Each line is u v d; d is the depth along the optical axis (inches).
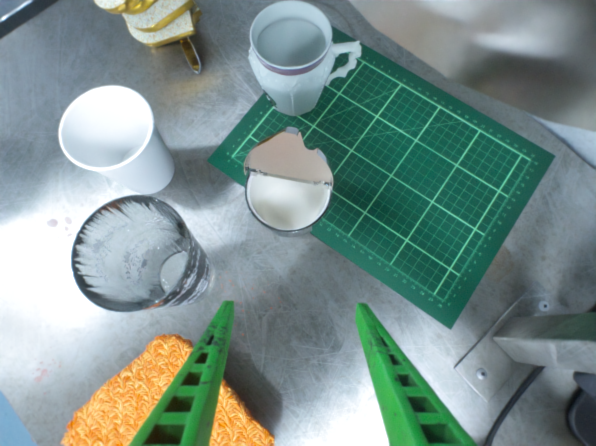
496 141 16.40
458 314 14.59
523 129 16.66
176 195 16.09
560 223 15.57
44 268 15.37
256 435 11.80
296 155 12.10
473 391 14.01
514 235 15.47
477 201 15.73
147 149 13.14
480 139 16.43
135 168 13.38
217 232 15.66
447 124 16.64
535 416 13.77
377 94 17.06
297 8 14.25
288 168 12.61
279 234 13.47
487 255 15.15
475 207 15.66
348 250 15.28
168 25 16.07
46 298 15.07
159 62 17.77
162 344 12.54
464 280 14.92
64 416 13.97
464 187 15.89
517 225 15.57
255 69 14.36
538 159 16.17
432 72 17.45
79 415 12.03
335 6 18.45
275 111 16.90
